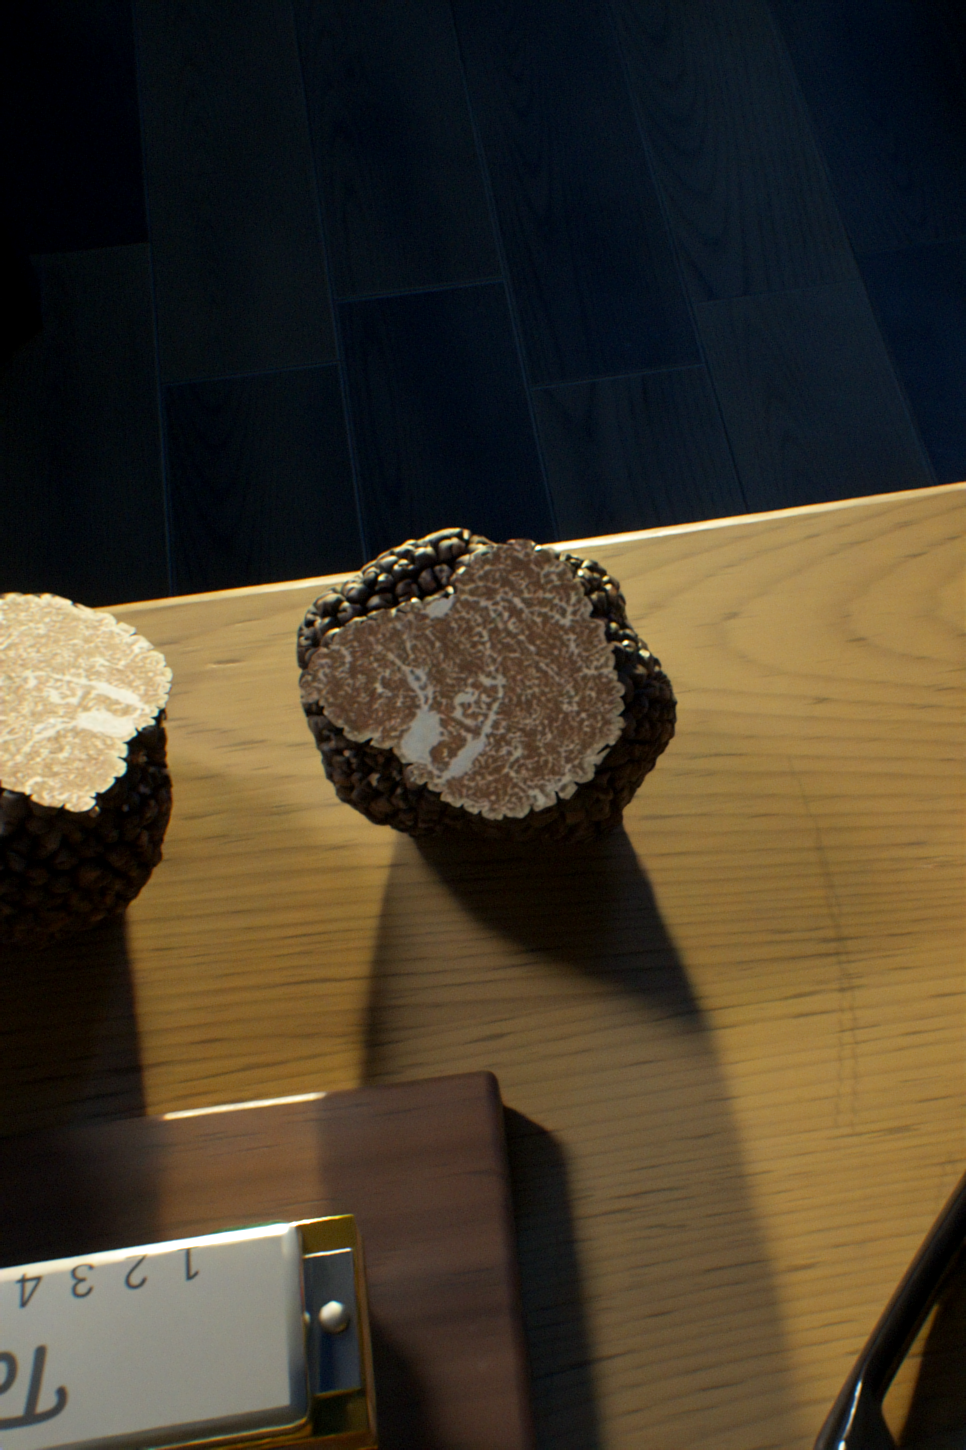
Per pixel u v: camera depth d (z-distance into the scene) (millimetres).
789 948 308
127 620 350
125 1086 297
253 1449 220
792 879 315
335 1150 277
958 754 328
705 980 305
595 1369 270
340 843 321
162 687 297
